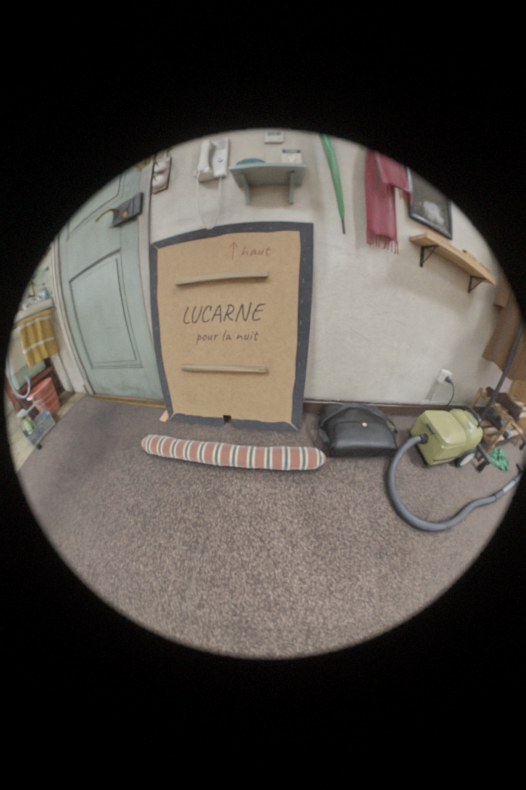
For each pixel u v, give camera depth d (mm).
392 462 540
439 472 497
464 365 603
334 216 384
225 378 676
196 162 243
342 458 627
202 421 774
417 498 434
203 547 356
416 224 317
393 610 149
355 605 200
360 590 235
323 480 553
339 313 592
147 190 281
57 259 348
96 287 534
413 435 632
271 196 360
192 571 291
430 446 510
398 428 745
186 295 547
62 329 651
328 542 374
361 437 600
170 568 283
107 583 166
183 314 578
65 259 380
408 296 501
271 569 318
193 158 227
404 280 470
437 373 664
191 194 342
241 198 367
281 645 126
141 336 695
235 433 740
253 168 232
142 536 341
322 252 471
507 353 311
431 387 714
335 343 661
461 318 478
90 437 627
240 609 217
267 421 745
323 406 791
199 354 642
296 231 429
